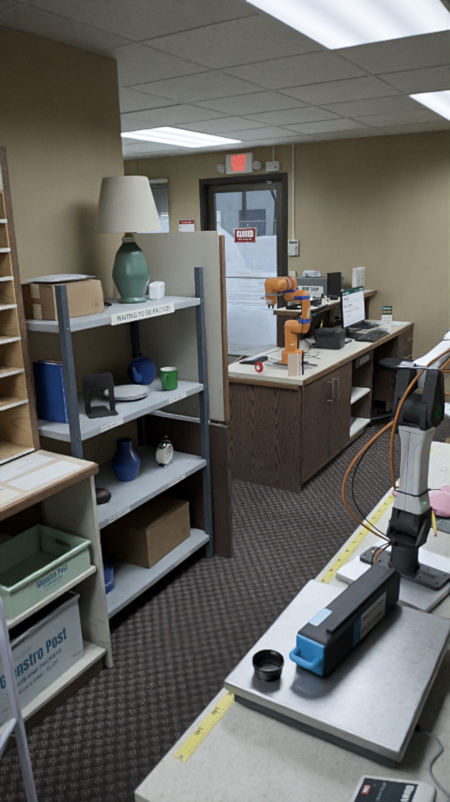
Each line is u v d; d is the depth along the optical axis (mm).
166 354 3057
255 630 2608
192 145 5773
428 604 1243
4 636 1343
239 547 3292
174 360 3040
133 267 2607
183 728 2098
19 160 2383
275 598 2830
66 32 2344
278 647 1070
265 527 3502
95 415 2469
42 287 2225
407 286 5661
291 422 3827
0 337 2139
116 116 2804
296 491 3939
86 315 2349
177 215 6804
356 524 3503
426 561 1402
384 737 871
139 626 2656
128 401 2662
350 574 1361
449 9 2174
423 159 5300
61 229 2615
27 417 2243
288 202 6071
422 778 866
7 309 2149
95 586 2315
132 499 2608
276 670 978
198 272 2770
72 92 2563
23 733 1430
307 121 4617
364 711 920
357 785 839
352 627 1037
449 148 5165
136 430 3230
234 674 1008
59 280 2393
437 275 5492
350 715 913
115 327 2988
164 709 2185
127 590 2682
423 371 1239
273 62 2896
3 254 2088
